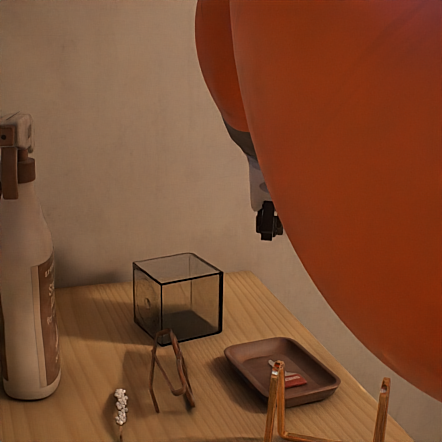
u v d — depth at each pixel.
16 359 0.704
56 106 0.945
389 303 0.123
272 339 0.829
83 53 0.936
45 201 0.976
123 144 0.986
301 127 0.126
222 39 0.563
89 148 0.974
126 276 1.039
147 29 0.952
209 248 1.063
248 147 0.701
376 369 1.213
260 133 0.146
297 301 1.130
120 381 0.767
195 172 1.026
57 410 0.708
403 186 0.109
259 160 0.157
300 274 1.119
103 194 0.997
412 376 0.138
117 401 0.729
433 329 0.118
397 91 0.106
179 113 0.996
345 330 1.172
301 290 1.127
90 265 1.019
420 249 0.111
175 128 1.000
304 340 0.867
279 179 0.141
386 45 0.106
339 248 0.128
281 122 0.132
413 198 0.108
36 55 0.920
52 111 0.946
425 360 0.126
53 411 0.706
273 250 1.094
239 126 0.656
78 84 0.946
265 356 0.815
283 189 0.141
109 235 1.015
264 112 0.140
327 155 0.121
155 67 0.969
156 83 0.975
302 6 0.121
